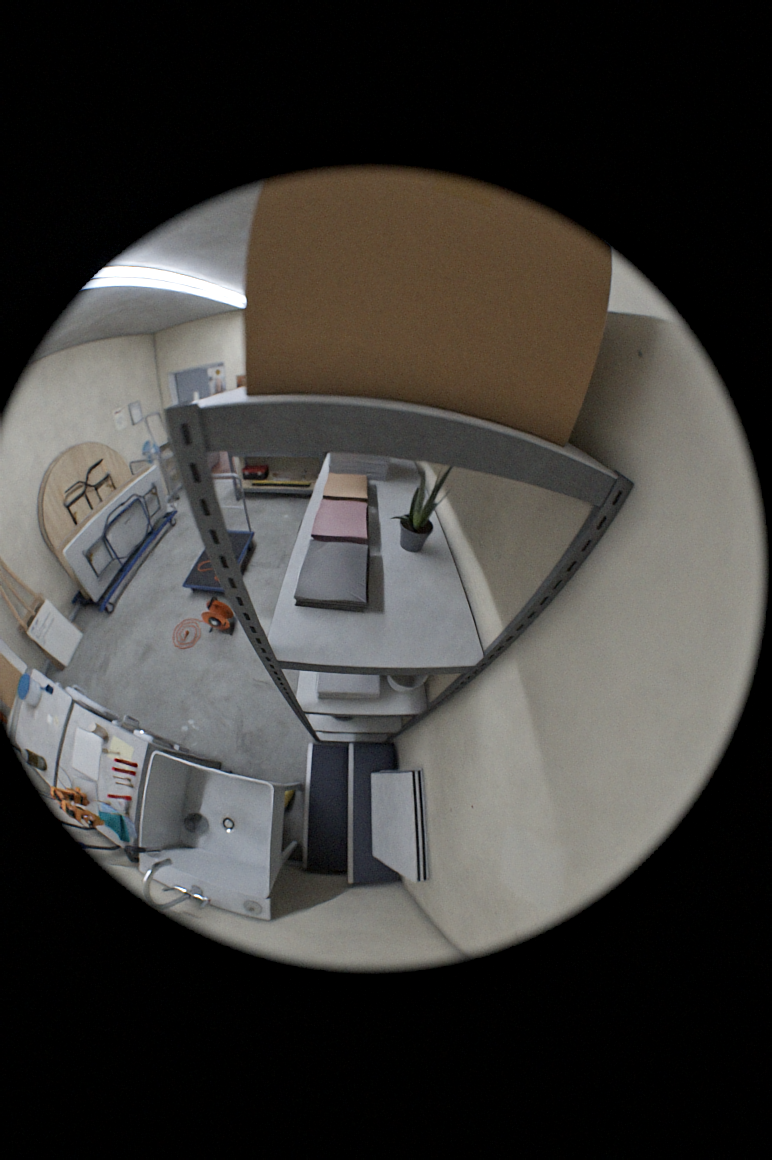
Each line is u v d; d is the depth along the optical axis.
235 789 0.802
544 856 0.169
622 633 0.200
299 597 0.535
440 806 0.566
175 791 0.652
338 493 0.879
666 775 0.077
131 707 1.281
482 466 0.194
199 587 2.051
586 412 0.241
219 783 0.801
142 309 0.927
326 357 0.157
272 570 2.560
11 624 0.678
